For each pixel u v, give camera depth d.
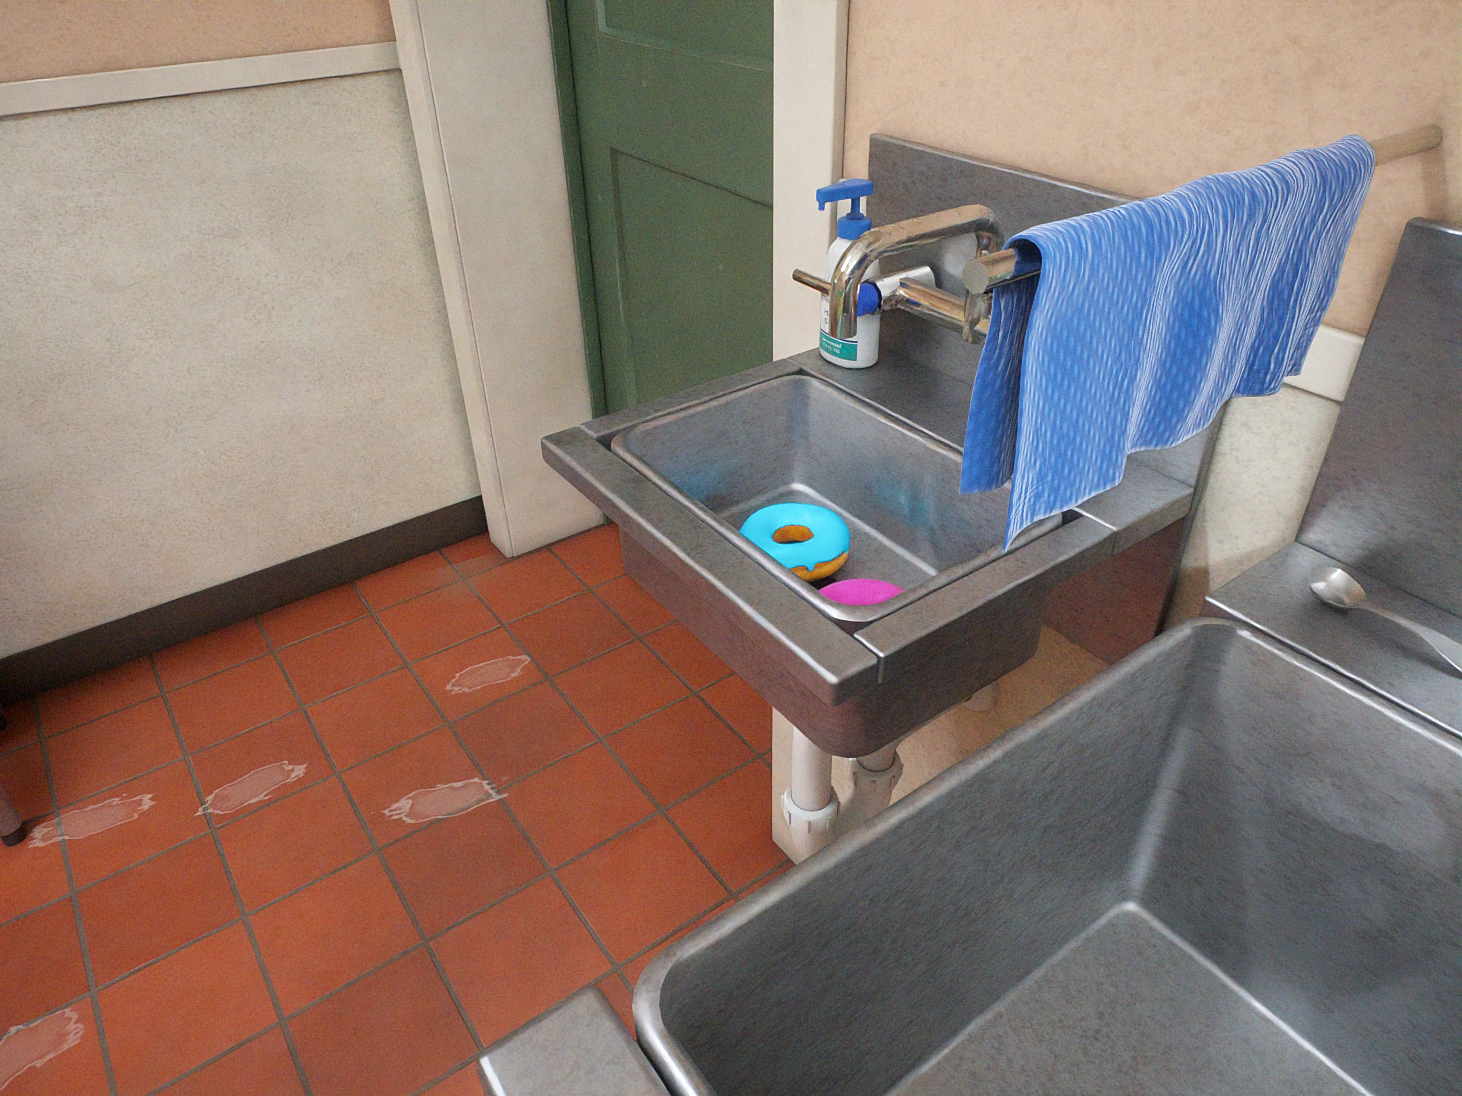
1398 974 0.605
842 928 0.513
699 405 0.880
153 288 1.729
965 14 0.789
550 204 1.940
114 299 1.702
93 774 1.744
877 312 0.868
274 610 2.122
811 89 0.935
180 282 1.749
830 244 0.994
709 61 1.501
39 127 1.541
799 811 0.973
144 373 1.780
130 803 1.688
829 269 0.906
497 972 1.418
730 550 0.694
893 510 0.885
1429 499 0.612
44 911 1.515
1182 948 0.742
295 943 1.462
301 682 1.932
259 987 1.405
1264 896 0.669
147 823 1.652
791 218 1.024
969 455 0.460
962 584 0.657
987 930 0.636
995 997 0.704
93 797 1.700
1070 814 0.631
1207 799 0.680
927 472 0.830
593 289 2.066
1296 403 0.680
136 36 1.561
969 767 0.525
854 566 0.878
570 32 1.799
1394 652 0.594
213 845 1.612
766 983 0.491
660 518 0.730
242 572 2.052
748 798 1.673
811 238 1.009
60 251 1.627
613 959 1.432
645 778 1.714
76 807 1.683
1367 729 0.567
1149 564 0.812
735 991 0.476
